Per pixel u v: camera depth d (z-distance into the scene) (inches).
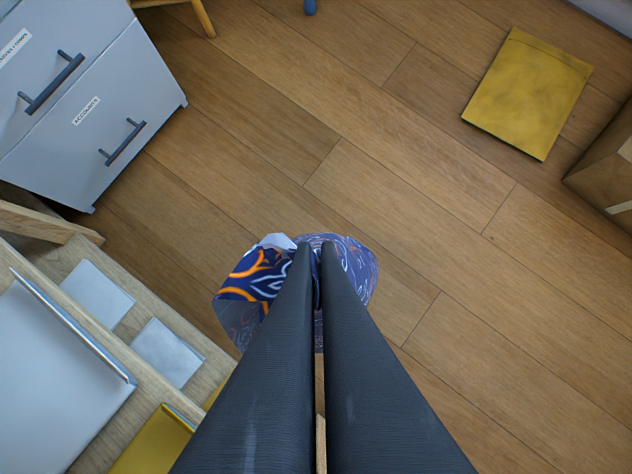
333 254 3.78
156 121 42.13
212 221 43.99
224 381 34.91
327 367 2.79
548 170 44.51
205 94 46.73
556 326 41.49
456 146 45.16
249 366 2.69
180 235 43.76
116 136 38.40
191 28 48.31
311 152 45.27
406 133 45.52
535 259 42.76
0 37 24.19
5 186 39.26
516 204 43.87
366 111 46.07
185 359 35.49
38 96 27.18
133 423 21.86
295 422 2.37
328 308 3.19
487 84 45.51
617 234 43.12
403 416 2.31
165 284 42.82
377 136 45.51
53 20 26.24
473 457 39.36
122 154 40.86
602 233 43.17
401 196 44.21
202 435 2.30
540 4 48.25
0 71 25.46
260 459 2.14
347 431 2.28
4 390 20.94
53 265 37.79
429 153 45.06
